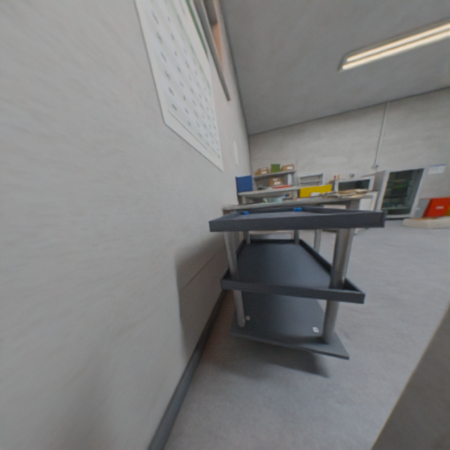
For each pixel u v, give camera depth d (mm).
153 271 303
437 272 838
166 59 380
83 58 199
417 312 573
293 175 3196
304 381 384
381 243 1411
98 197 208
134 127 275
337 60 1607
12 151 138
